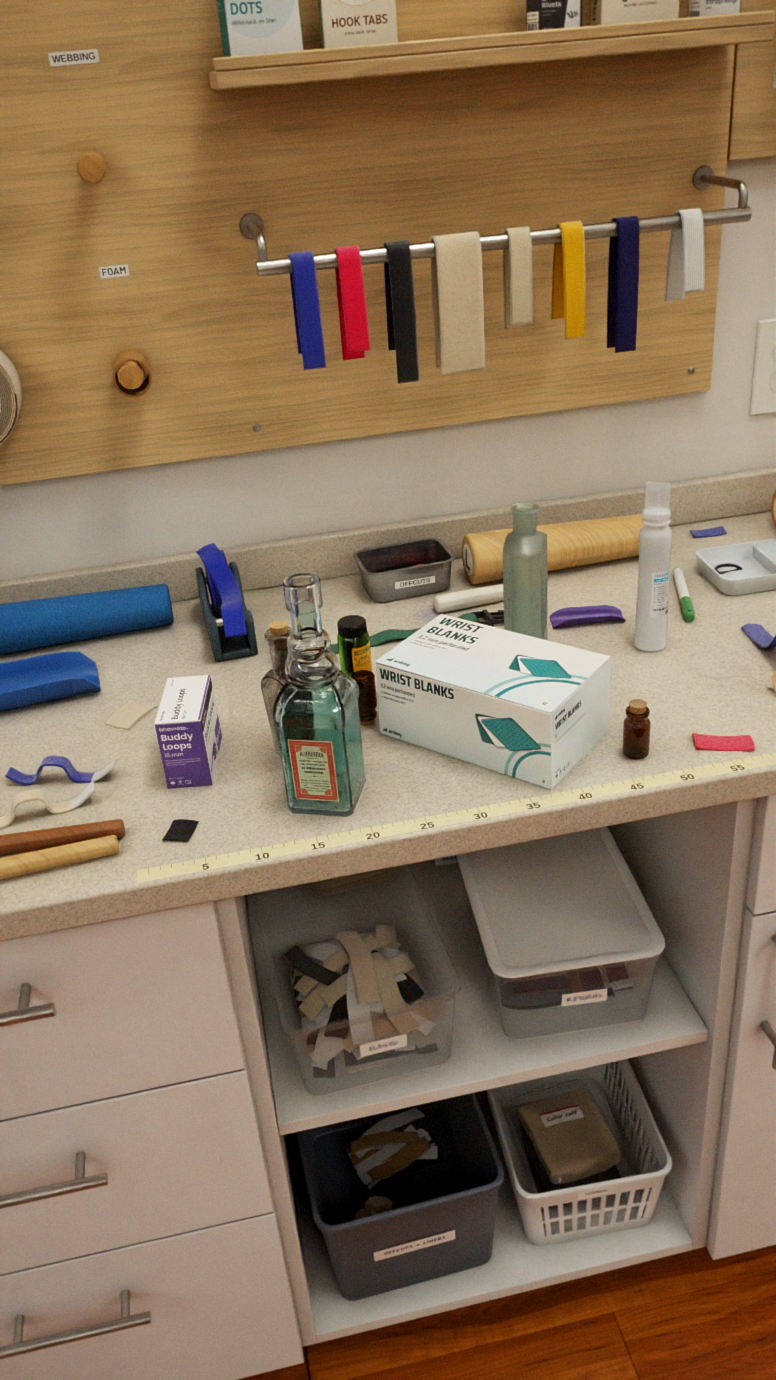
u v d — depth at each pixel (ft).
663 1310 4.954
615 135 4.234
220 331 4.287
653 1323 4.908
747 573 4.585
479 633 3.725
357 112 4.018
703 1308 4.949
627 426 4.893
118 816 3.450
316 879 3.268
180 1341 4.308
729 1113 4.325
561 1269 4.751
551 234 4.005
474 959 4.634
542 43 3.725
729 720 3.664
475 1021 4.342
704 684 3.873
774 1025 4.115
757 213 4.557
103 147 3.909
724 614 4.314
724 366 4.849
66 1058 3.493
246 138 3.986
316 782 3.308
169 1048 3.561
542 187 4.272
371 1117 5.459
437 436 4.739
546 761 3.356
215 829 3.355
